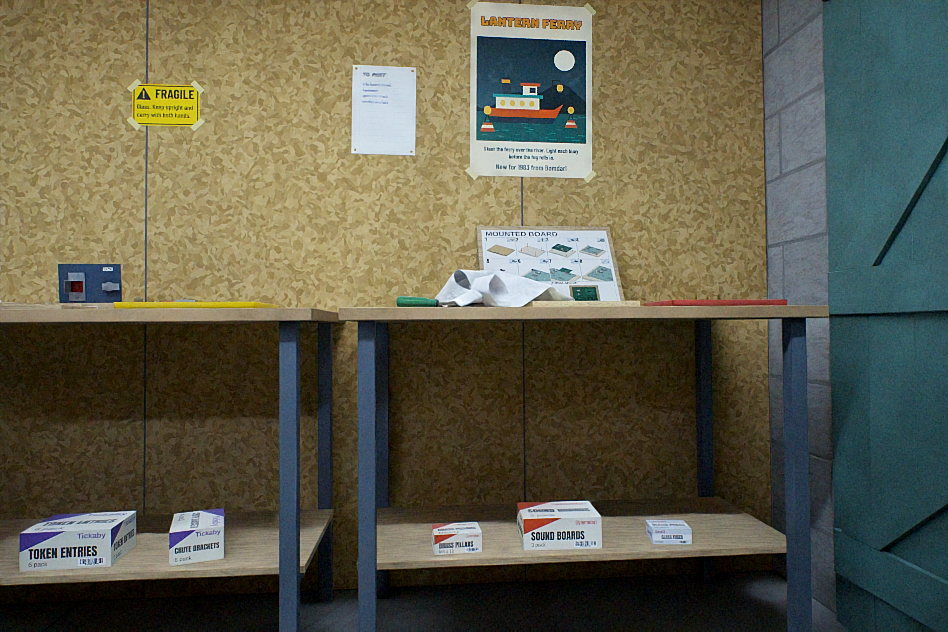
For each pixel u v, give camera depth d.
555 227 1.984
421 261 1.977
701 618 1.724
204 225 1.921
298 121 1.955
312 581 1.921
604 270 1.903
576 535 1.501
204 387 1.908
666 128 2.060
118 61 1.912
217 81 1.936
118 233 1.899
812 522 1.843
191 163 1.923
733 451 2.051
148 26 1.923
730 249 2.069
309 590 1.920
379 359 1.881
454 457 1.970
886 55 1.485
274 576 1.911
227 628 1.687
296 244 1.944
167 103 1.920
